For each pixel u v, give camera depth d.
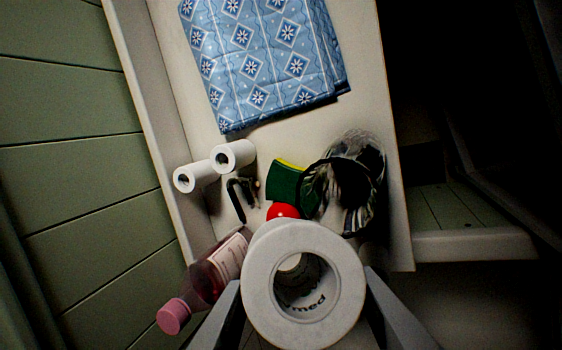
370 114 0.366
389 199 0.386
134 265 0.386
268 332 0.086
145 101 0.408
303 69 0.370
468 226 0.649
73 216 0.318
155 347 0.393
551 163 0.935
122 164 0.387
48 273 0.287
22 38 0.297
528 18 0.293
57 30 0.332
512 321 0.969
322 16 0.348
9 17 0.289
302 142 0.409
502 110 0.945
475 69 0.942
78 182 0.328
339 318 0.088
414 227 0.710
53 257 0.294
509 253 0.560
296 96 0.384
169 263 0.440
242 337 0.604
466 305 1.011
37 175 0.291
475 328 1.010
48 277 0.287
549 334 0.924
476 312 1.005
